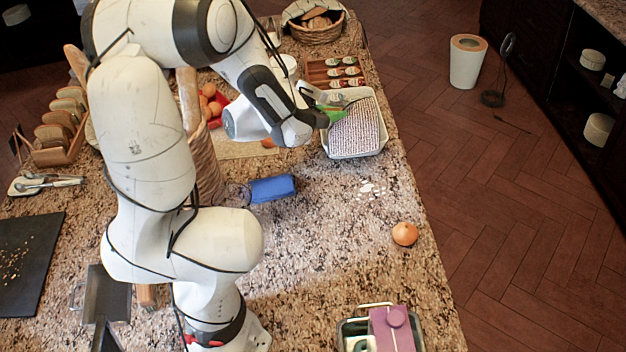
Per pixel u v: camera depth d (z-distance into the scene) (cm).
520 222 214.5
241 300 78.9
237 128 88.9
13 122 316.6
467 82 295.0
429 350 83.0
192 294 68.8
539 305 180.6
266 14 409.1
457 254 204.5
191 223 60.8
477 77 297.0
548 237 206.1
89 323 91.1
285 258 101.6
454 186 235.7
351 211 110.4
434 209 225.3
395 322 63.5
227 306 72.2
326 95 100.4
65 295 96.9
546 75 254.8
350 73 149.8
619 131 190.4
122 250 58.5
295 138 84.4
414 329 80.9
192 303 68.6
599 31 227.9
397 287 94.0
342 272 97.8
